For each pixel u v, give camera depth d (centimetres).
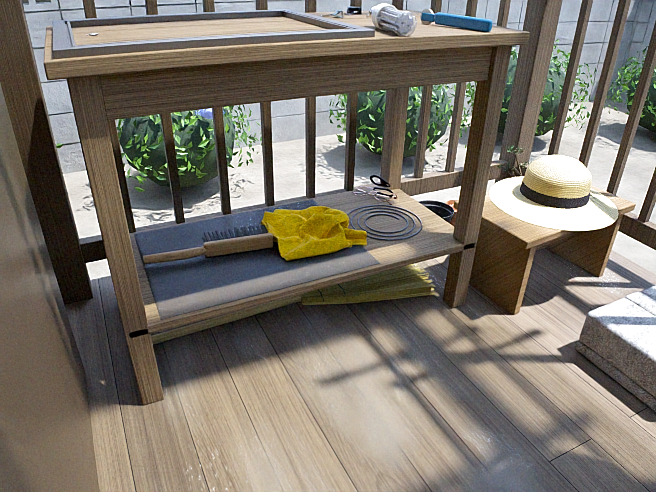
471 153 116.4
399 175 153.0
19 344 54.4
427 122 163.4
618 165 151.0
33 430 51.2
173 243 124.4
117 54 72.1
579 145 395.7
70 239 127.2
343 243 121.2
